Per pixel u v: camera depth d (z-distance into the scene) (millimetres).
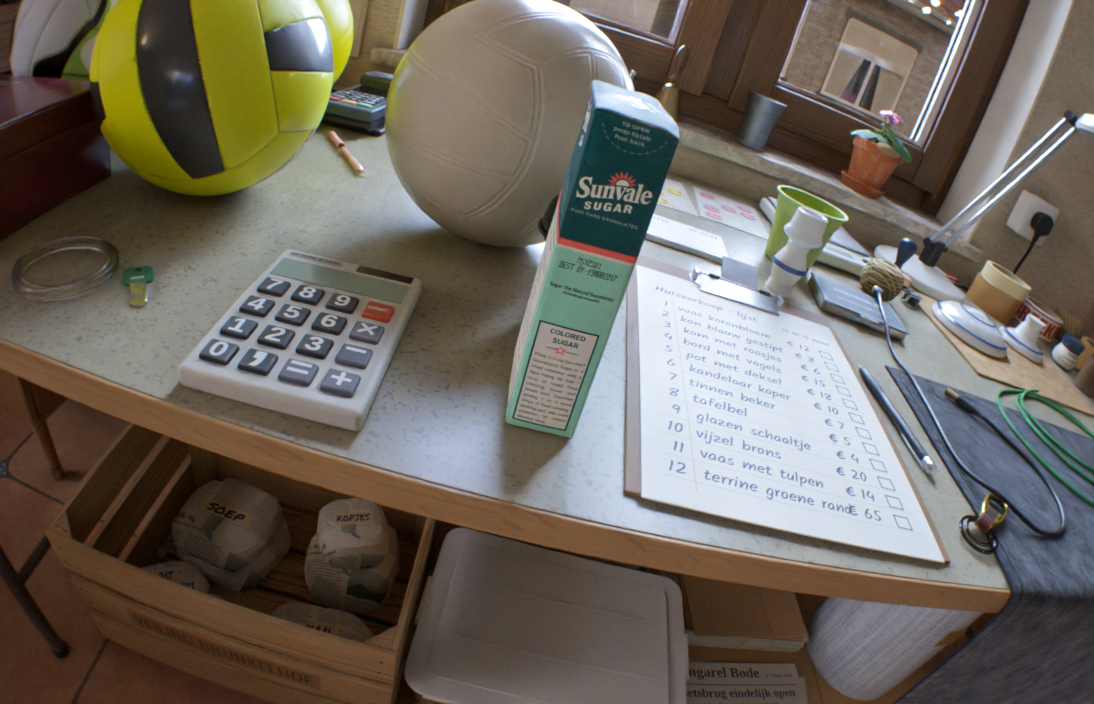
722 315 511
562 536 286
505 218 422
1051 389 655
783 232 665
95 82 326
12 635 644
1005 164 870
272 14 349
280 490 1045
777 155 972
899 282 681
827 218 624
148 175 379
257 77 354
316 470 274
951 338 672
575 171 260
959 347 654
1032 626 320
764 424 386
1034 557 340
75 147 374
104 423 1067
